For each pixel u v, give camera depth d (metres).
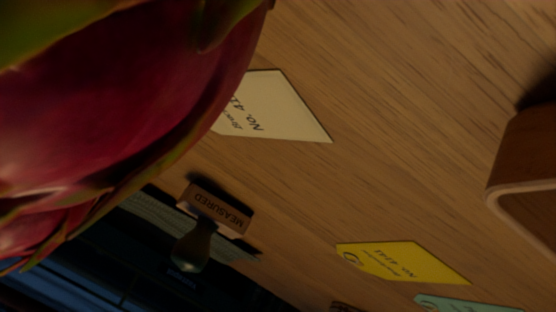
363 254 0.350
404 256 0.319
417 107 0.190
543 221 0.168
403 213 0.271
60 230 0.292
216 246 0.527
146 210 0.520
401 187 0.248
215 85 0.087
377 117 0.207
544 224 0.169
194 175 0.373
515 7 0.137
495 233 0.245
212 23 0.074
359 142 0.229
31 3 0.057
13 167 0.069
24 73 0.061
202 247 0.364
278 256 0.460
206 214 0.369
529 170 0.144
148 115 0.077
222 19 0.076
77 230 0.084
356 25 0.168
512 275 0.276
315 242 0.379
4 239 0.274
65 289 2.713
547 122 0.149
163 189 0.442
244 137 0.279
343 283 0.439
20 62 0.061
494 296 0.312
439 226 0.265
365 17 0.163
